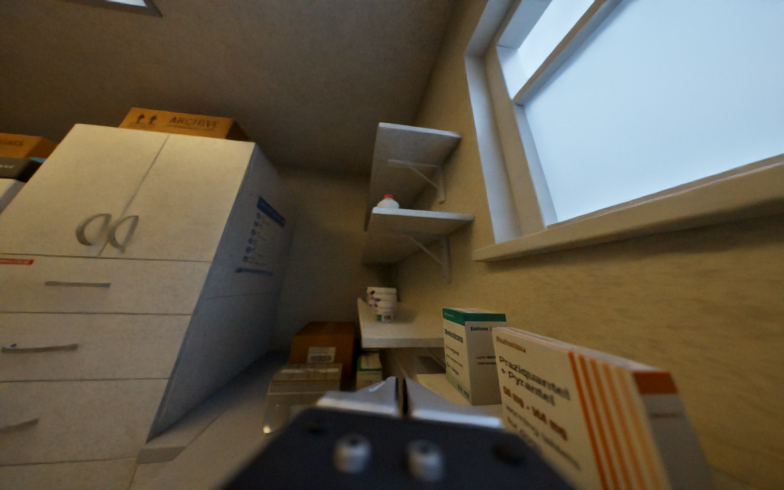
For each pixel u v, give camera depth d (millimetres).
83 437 408
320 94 852
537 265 231
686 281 126
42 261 506
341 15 600
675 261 131
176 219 586
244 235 699
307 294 1109
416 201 785
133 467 402
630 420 69
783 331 96
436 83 674
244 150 699
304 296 1104
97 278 508
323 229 1257
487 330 183
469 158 409
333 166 1372
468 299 364
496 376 171
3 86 860
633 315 148
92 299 491
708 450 113
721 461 109
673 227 126
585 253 184
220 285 600
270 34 651
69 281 498
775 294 99
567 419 89
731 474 106
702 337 118
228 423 478
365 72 759
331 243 1231
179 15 611
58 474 386
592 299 175
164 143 671
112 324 479
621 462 70
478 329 182
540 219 288
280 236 1014
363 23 617
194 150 674
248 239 725
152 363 463
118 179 606
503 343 132
